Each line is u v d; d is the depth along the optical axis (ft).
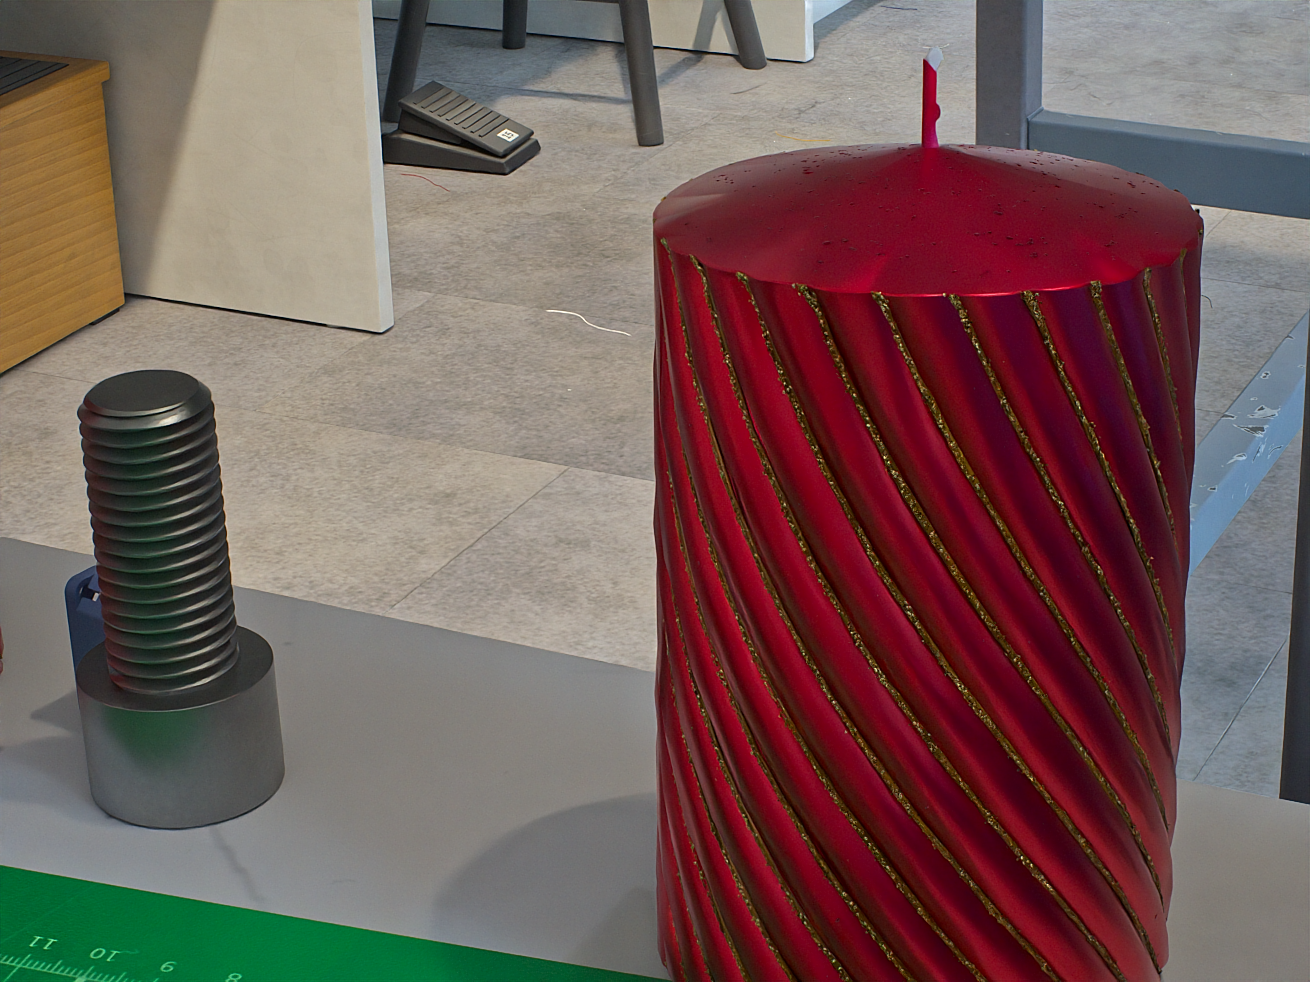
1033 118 7.166
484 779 1.494
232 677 1.457
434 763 1.510
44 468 7.963
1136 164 7.069
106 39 8.806
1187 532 1.224
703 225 1.184
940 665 1.163
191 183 8.871
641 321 8.819
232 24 8.576
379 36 11.810
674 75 11.166
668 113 10.723
